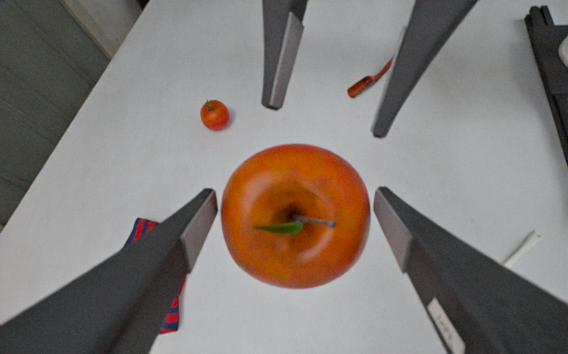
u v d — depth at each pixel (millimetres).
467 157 491
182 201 541
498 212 441
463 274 61
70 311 53
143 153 613
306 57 673
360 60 640
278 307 427
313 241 97
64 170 627
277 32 104
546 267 397
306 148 105
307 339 402
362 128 554
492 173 471
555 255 402
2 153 1093
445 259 65
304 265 95
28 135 1170
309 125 578
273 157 100
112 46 1472
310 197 96
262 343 408
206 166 571
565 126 467
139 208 549
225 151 581
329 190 94
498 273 61
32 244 549
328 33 701
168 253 71
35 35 1148
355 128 556
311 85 628
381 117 93
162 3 892
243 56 711
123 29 1541
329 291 426
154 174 582
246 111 623
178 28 814
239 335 418
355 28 694
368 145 534
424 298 69
